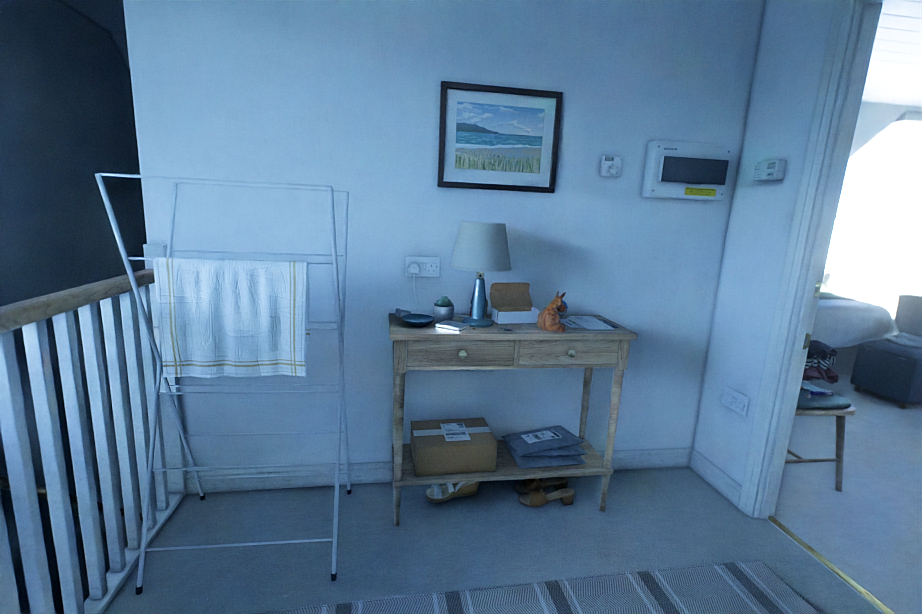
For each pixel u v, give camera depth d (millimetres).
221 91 1683
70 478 2744
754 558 1741
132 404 1609
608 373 2195
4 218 2249
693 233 2115
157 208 1729
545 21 1817
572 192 1980
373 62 1746
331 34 1703
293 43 1689
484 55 1806
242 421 1951
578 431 2235
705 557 1732
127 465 1546
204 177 1733
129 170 3338
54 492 1216
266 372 1477
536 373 2132
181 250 1613
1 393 1048
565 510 1965
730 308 2117
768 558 1744
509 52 1819
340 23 1701
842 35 1611
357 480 2079
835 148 1668
